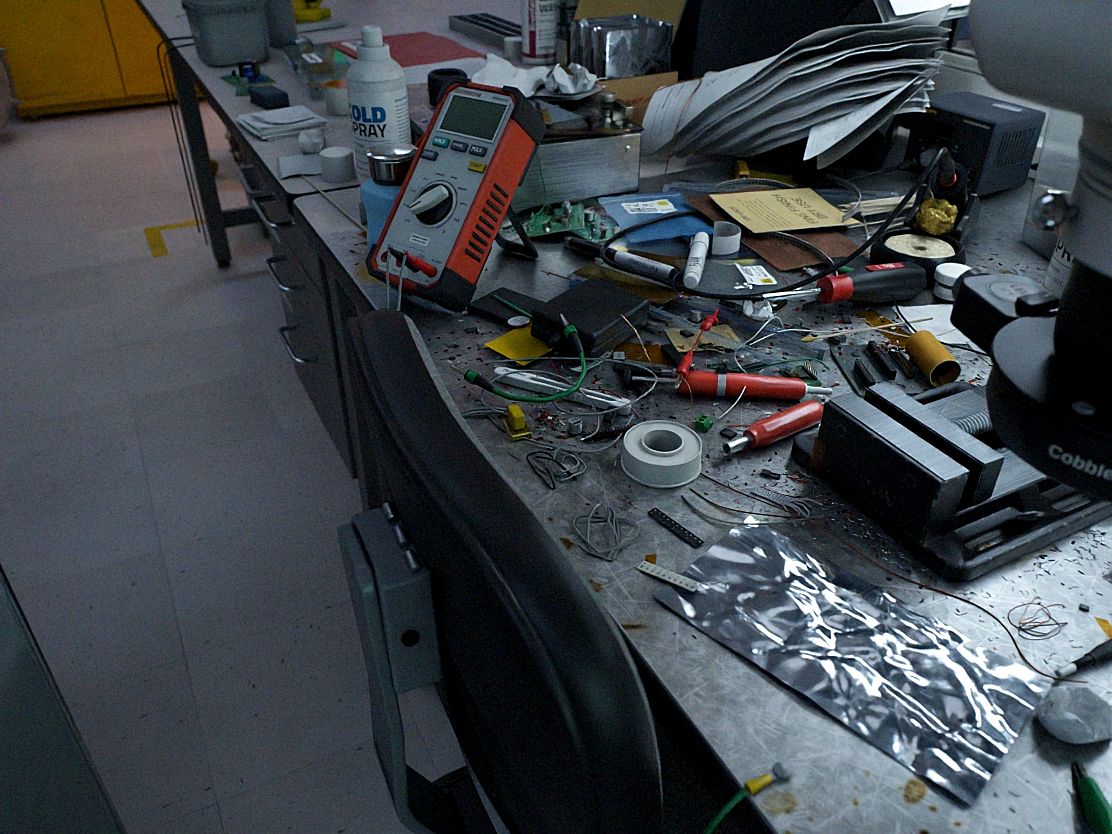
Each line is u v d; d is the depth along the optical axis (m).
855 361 0.729
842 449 0.585
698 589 0.527
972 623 0.505
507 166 0.796
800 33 1.247
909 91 1.004
